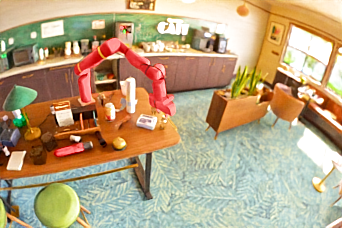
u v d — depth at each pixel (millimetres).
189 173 1908
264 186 1783
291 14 3456
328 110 2995
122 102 1218
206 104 3330
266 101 2778
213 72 3628
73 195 860
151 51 2761
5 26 1597
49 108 1159
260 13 3968
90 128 985
